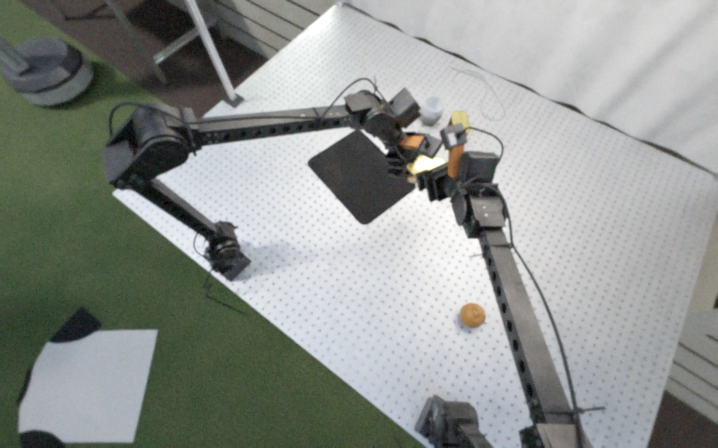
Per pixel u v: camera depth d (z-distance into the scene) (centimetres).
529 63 119.5
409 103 66.7
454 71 130.3
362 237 100.9
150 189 59.1
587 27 100.3
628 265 96.9
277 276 95.8
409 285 94.6
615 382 84.0
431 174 68.7
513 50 118.5
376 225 102.5
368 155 113.2
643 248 99.1
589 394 82.9
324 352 87.2
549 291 93.8
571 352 87.0
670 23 88.4
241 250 99.2
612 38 99.6
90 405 162.7
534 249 99.5
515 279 45.4
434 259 97.9
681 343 131.8
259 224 102.8
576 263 97.2
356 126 65.7
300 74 129.9
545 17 105.0
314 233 101.5
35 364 170.7
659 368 85.4
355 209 104.5
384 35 139.3
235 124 52.5
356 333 89.2
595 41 101.9
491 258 48.7
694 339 125.5
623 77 104.4
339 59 133.3
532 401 36.4
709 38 87.0
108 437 157.2
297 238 100.8
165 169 49.8
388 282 95.0
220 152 114.3
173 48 239.5
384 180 109.0
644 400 82.3
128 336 176.3
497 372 85.1
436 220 103.2
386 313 91.4
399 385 83.9
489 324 90.1
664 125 108.8
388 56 134.0
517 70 123.6
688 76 95.2
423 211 104.5
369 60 133.0
